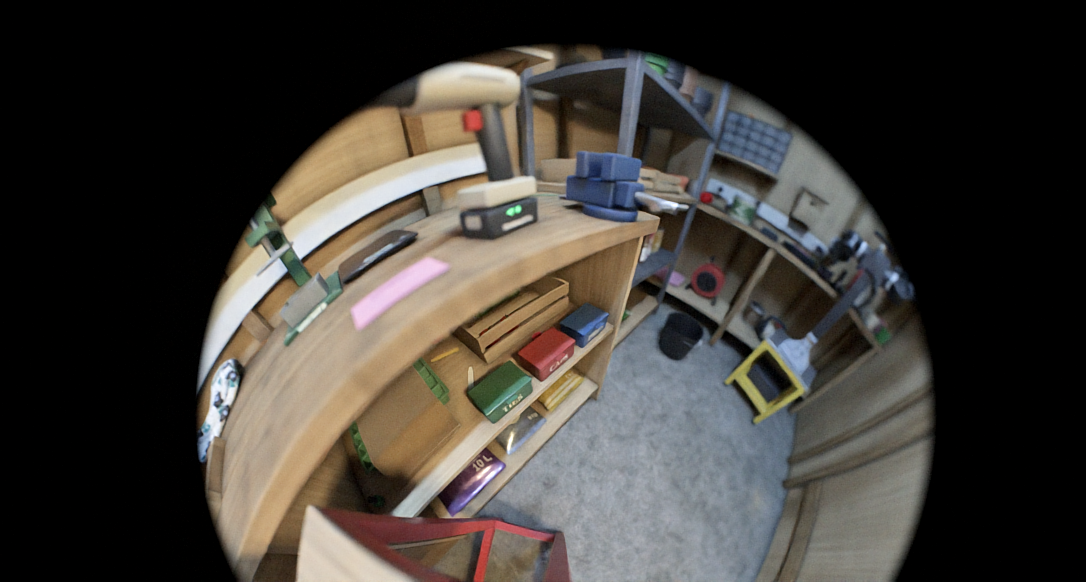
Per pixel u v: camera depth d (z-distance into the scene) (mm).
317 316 187
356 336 153
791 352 764
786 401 838
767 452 1031
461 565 768
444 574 739
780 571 567
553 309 668
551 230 252
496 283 207
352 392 142
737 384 1255
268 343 180
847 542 310
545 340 572
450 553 788
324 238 204
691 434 1082
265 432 99
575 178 257
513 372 522
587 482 967
